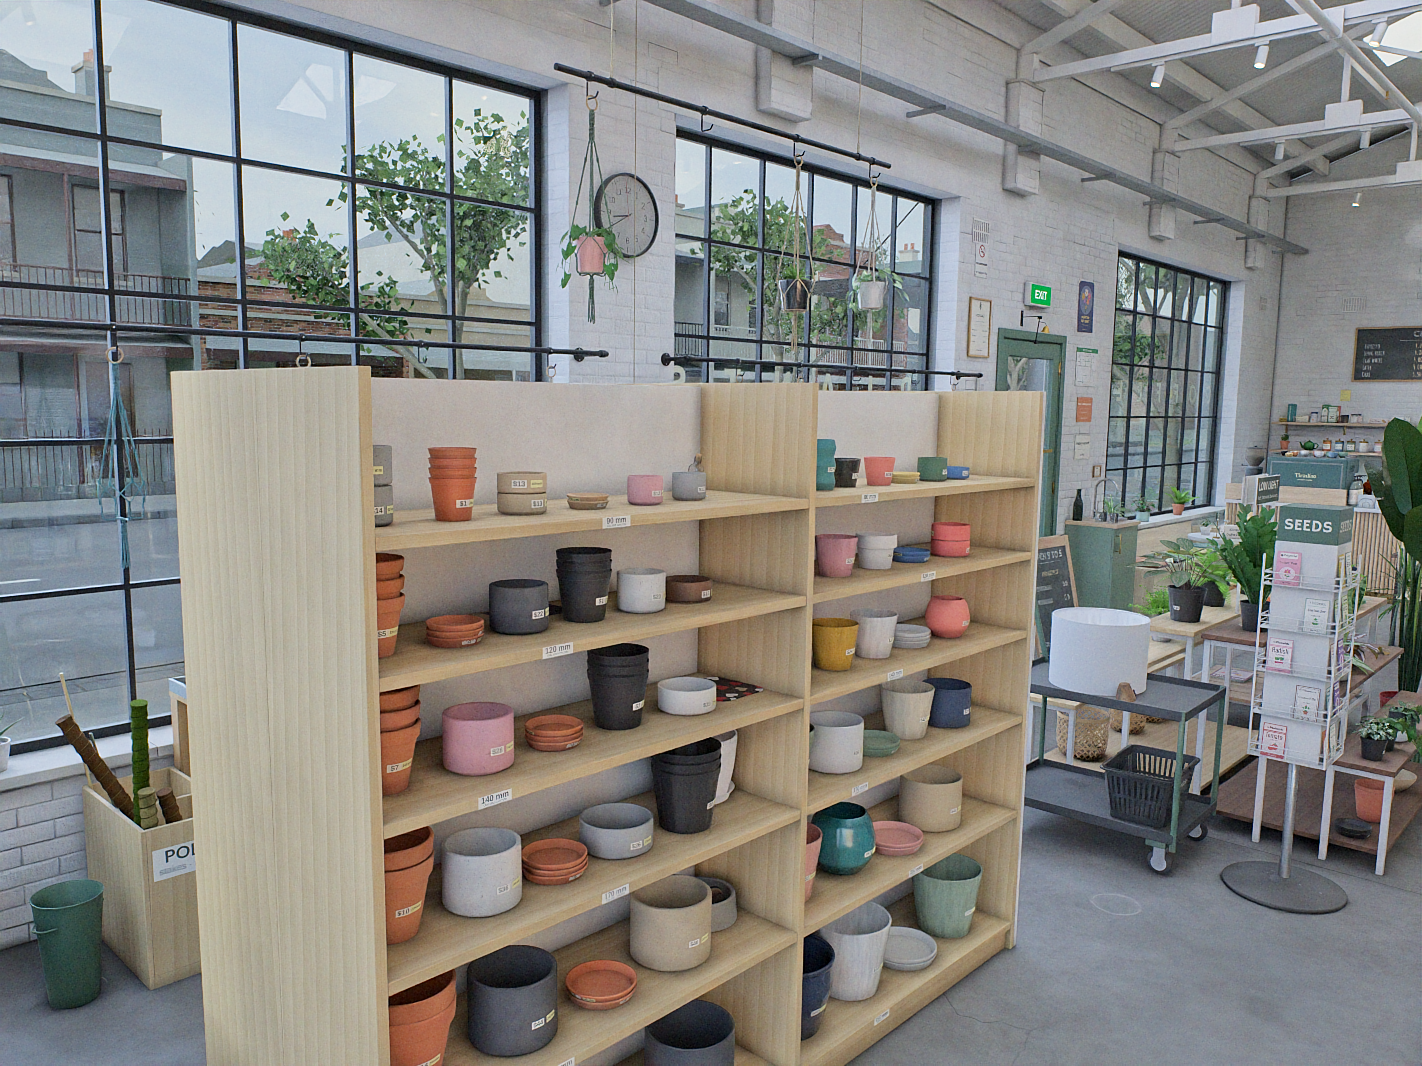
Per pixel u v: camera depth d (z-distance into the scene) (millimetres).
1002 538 3556
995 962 3575
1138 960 3596
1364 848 4329
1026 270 8190
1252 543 4648
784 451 2644
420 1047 2025
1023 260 8142
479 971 2309
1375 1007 3317
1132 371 10350
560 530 2049
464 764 2075
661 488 2390
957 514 3665
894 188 7173
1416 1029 3198
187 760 3847
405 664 1898
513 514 2136
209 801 2299
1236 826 4768
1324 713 3881
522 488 2120
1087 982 3454
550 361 5147
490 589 2160
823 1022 3041
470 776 2081
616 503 2416
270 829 2092
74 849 3683
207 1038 2433
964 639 3368
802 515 2621
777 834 2765
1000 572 3571
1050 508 8887
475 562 2358
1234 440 12114
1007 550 3520
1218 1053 3074
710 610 2432
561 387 2484
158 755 3831
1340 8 6342
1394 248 11958
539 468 2460
